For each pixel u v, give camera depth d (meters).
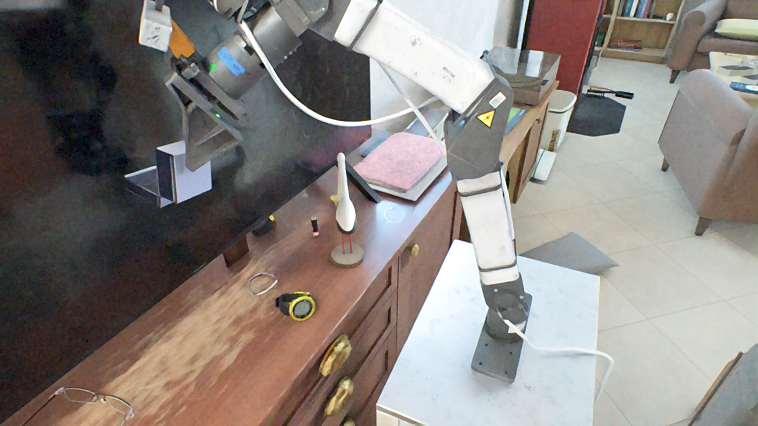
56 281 0.579
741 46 3.768
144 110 0.619
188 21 0.641
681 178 2.490
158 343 0.775
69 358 0.625
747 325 1.892
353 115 1.117
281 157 0.911
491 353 0.736
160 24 0.437
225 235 0.829
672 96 3.991
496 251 0.654
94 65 0.547
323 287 0.882
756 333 1.858
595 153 3.137
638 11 4.605
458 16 2.473
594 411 1.580
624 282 2.099
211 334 0.790
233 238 0.852
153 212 0.678
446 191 1.181
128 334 0.792
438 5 2.197
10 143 0.494
